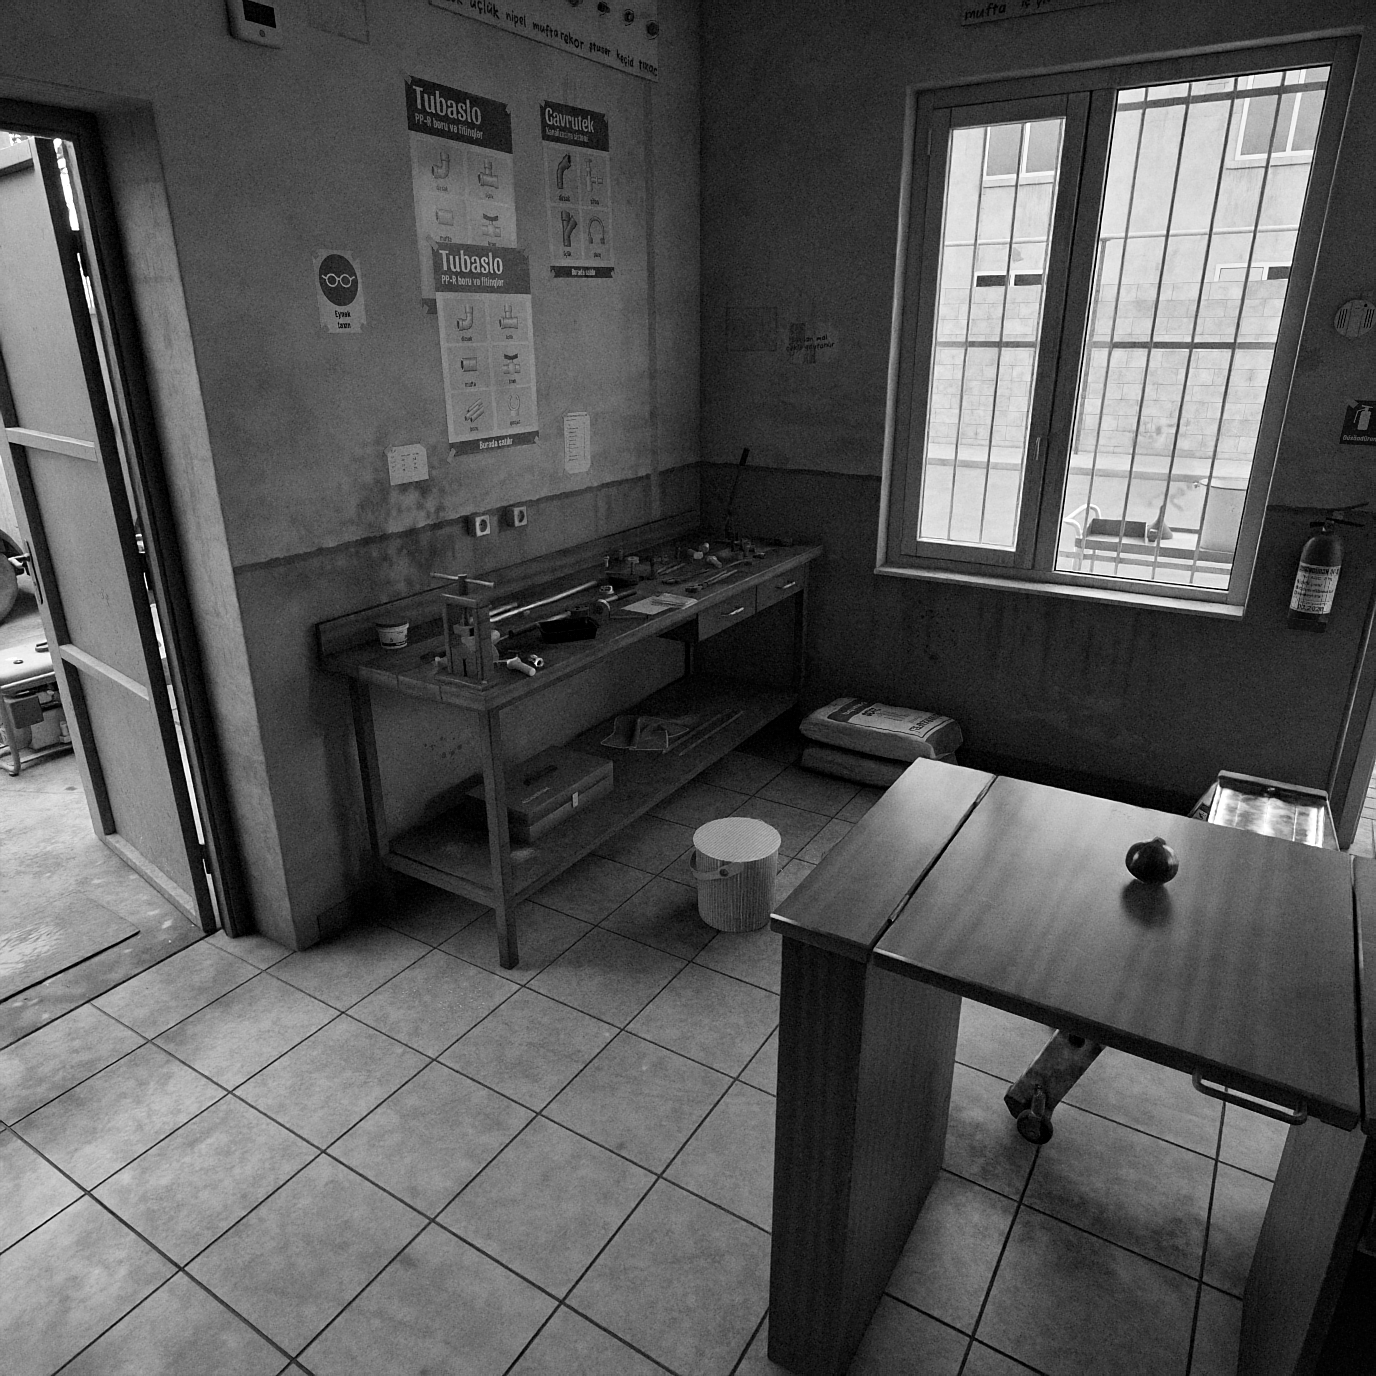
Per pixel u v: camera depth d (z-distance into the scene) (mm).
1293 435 3035
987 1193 2016
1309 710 3242
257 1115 2230
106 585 2753
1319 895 1397
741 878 2810
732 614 3384
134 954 2806
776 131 3596
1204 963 1252
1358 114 2728
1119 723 3585
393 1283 1836
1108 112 3119
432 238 2746
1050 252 3317
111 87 1982
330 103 2404
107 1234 1940
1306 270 2973
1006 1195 2011
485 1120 2211
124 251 2254
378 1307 1792
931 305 3575
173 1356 1709
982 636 3761
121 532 2473
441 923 2939
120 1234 1940
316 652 2668
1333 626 3133
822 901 1392
